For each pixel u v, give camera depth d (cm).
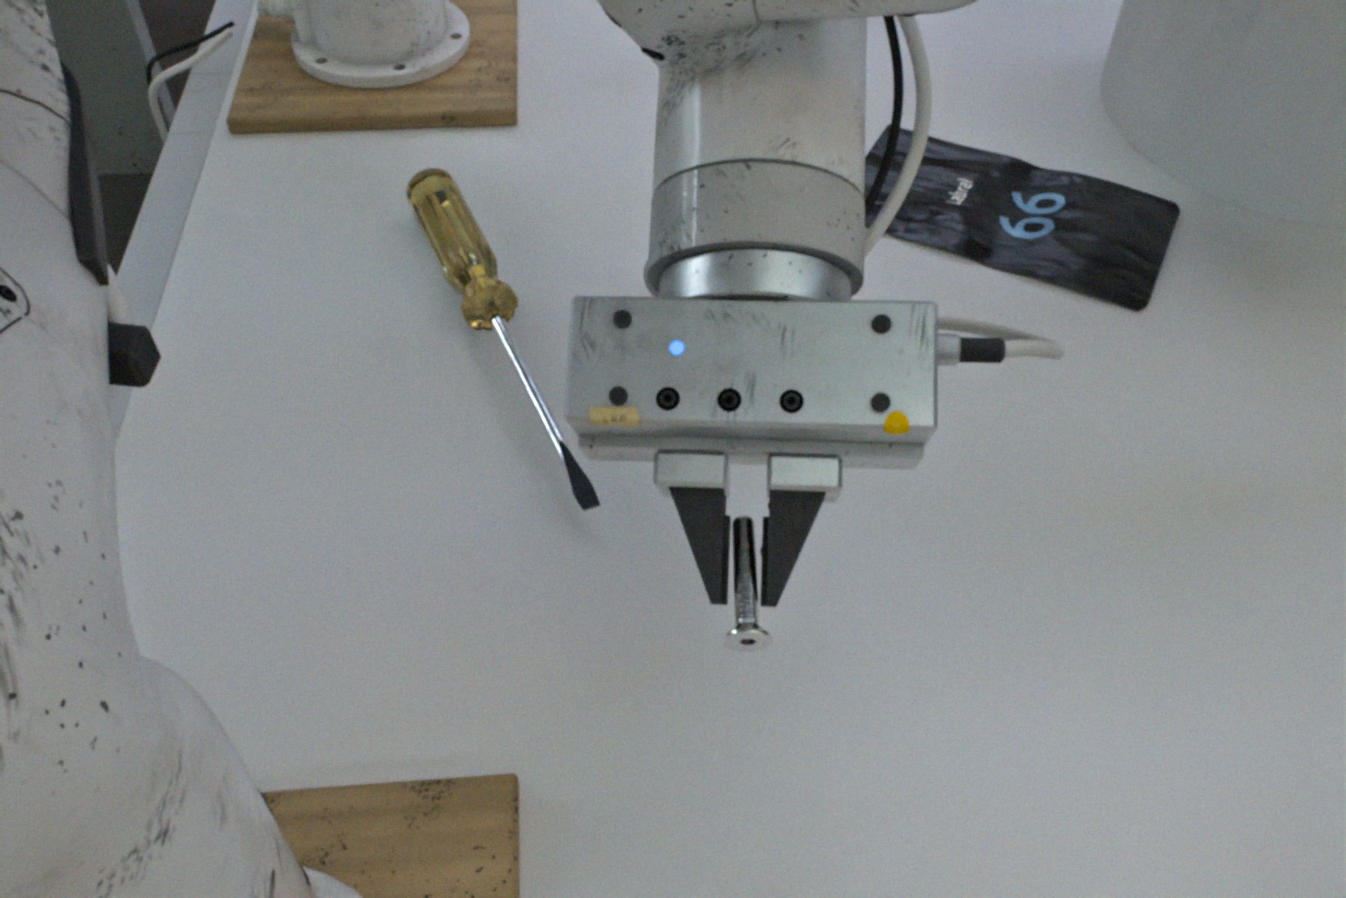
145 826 20.6
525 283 66.9
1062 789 46.4
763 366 36.3
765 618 51.6
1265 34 66.1
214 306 65.0
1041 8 90.6
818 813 45.5
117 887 20.6
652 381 36.5
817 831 45.0
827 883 43.7
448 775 46.3
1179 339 64.7
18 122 22.2
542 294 66.3
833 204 37.5
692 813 45.4
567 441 58.6
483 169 74.5
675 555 53.9
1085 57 85.6
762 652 50.5
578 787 46.1
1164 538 55.2
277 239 69.2
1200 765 47.2
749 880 43.7
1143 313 66.2
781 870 44.0
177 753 21.5
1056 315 65.9
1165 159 75.4
